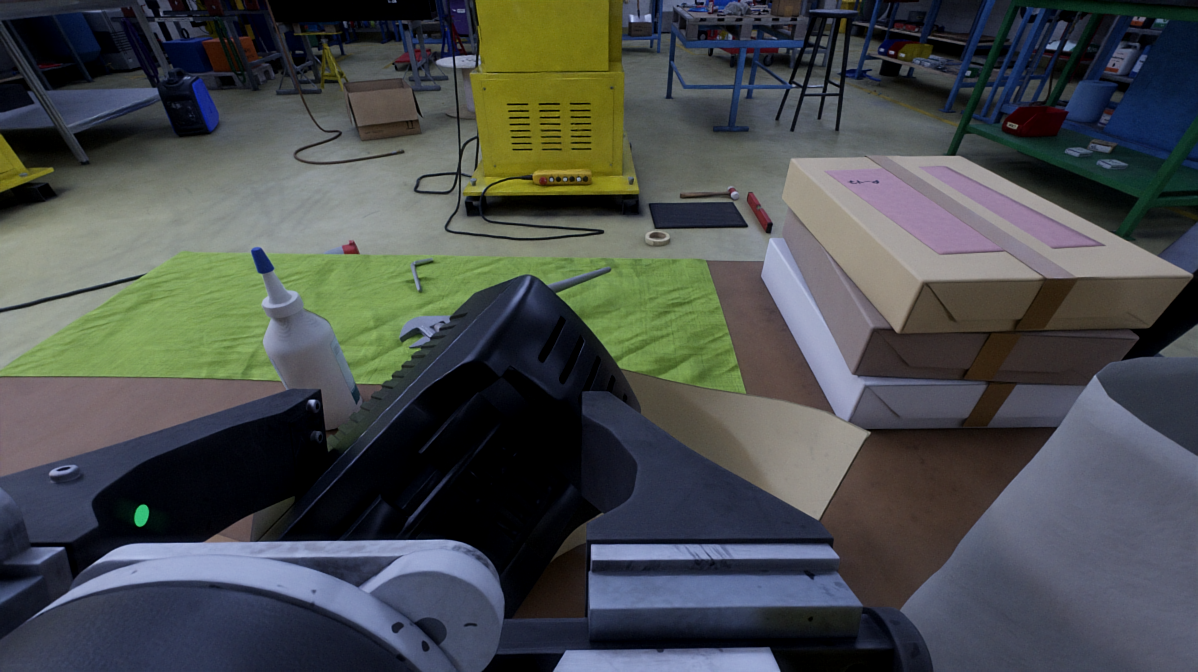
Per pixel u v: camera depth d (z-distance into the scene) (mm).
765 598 72
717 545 81
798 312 582
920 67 4493
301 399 142
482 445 145
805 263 581
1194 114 2530
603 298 669
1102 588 141
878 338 421
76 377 549
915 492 423
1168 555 125
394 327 619
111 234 2351
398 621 53
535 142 2455
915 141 3469
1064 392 448
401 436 138
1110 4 2233
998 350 416
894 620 73
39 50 5464
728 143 3461
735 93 3539
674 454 113
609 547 80
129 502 99
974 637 185
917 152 3271
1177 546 123
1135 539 131
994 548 171
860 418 468
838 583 76
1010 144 2778
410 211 2546
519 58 2235
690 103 4447
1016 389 445
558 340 161
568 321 170
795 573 78
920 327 401
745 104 4402
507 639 71
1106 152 2593
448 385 142
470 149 3389
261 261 391
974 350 419
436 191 2731
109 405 514
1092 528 140
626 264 744
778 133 3653
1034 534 156
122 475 97
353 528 124
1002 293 381
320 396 152
